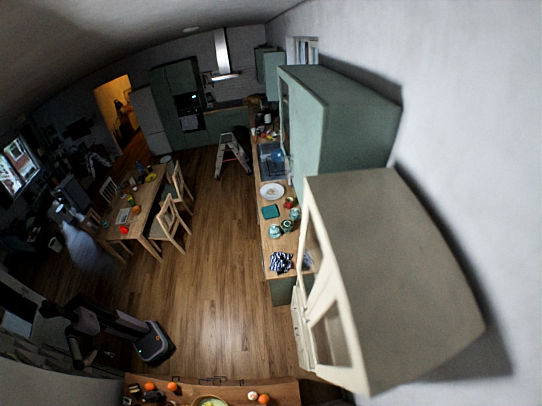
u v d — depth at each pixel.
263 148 2.947
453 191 0.424
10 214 2.757
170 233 2.477
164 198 2.945
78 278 2.385
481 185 0.315
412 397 0.437
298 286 1.477
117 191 2.737
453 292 0.336
